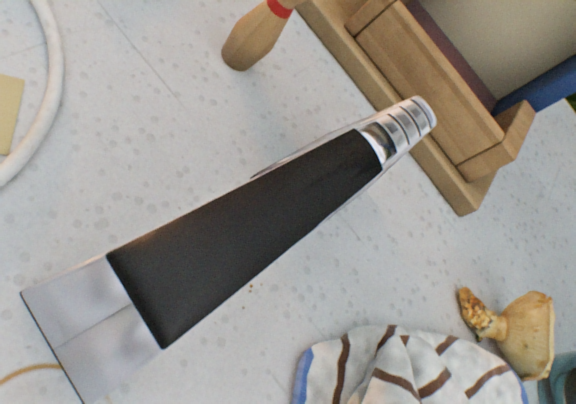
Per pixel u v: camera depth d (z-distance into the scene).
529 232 0.394
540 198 0.431
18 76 0.221
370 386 0.207
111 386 0.154
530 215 0.407
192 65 0.280
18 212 0.195
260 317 0.230
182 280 0.129
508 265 0.356
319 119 0.316
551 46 0.375
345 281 0.267
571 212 0.454
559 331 0.355
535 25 0.376
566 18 0.360
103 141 0.229
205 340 0.211
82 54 0.245
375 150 0.205
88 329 0.152
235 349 0.216
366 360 0.237
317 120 0.314
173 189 0.237
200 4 0.307
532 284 0.363
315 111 0.317
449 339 0.269
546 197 0.438
